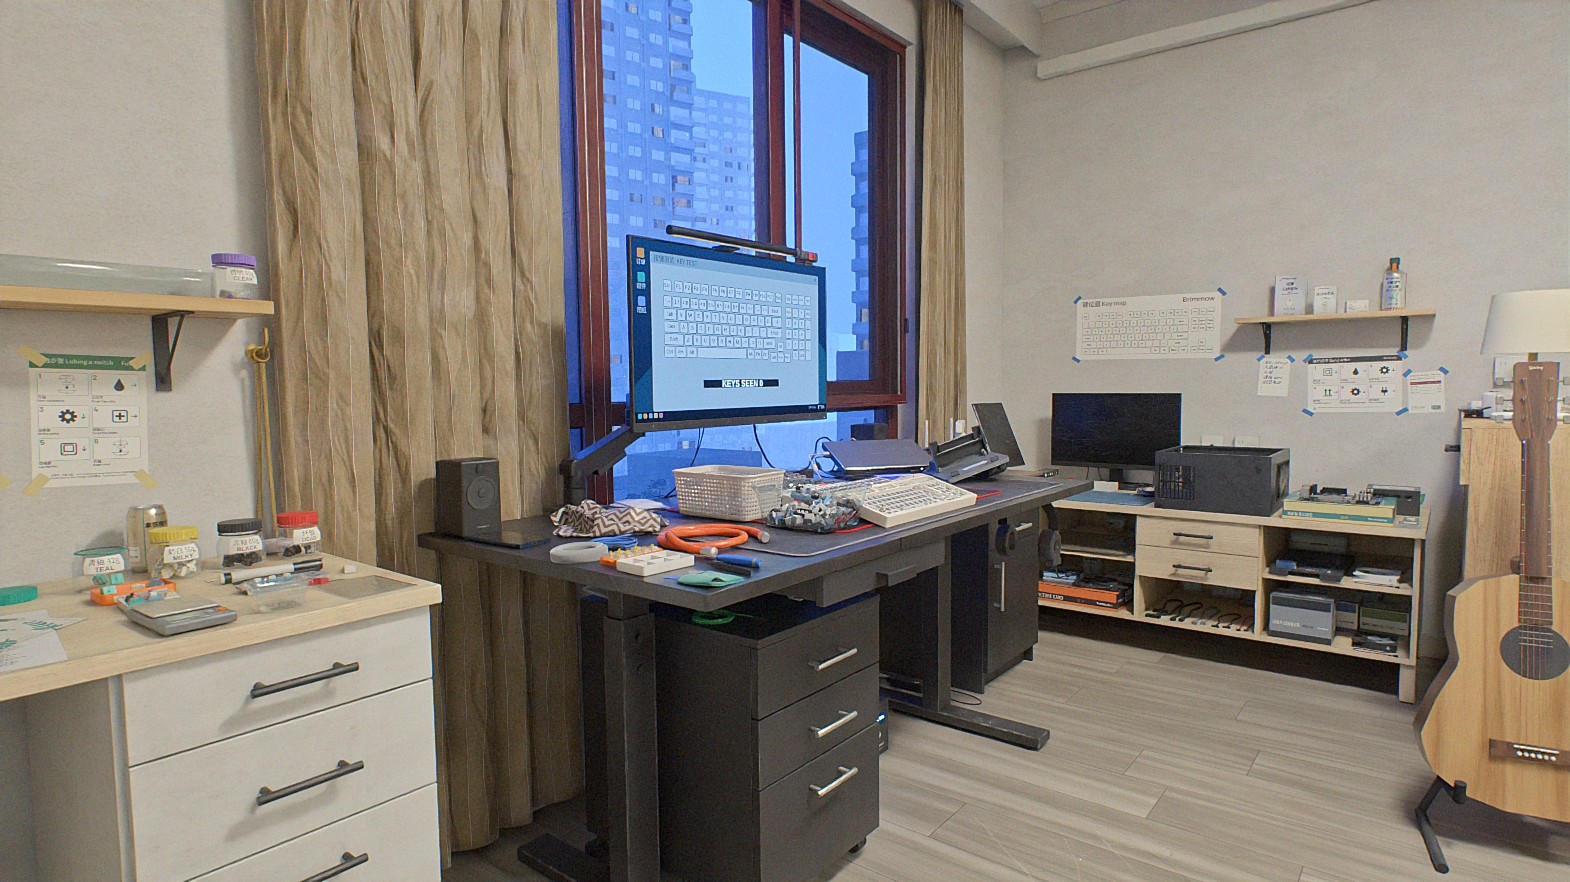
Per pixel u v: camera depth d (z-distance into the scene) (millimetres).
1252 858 1804
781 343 2197
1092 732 2452
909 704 2573
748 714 1502
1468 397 2969
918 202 3384
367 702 1177
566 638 1994
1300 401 3289
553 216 1927
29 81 1285
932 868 1779
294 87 1513
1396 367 3092
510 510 1856
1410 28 3006
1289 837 1884
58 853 1195
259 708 1070
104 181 1360
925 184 3265
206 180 1470
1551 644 1770
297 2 1504
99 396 1364
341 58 1557
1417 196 3023
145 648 963
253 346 1533
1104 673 2940
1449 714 1840
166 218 1427
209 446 1488
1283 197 3282
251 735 1064
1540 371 1819
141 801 976
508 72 1852
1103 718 2552
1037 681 2869
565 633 1991
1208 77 3420
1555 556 1950
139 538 1338
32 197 1292
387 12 1618
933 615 2500
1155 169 3567
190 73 1446
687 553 1452
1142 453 3521
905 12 3256
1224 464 2898
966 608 2772
